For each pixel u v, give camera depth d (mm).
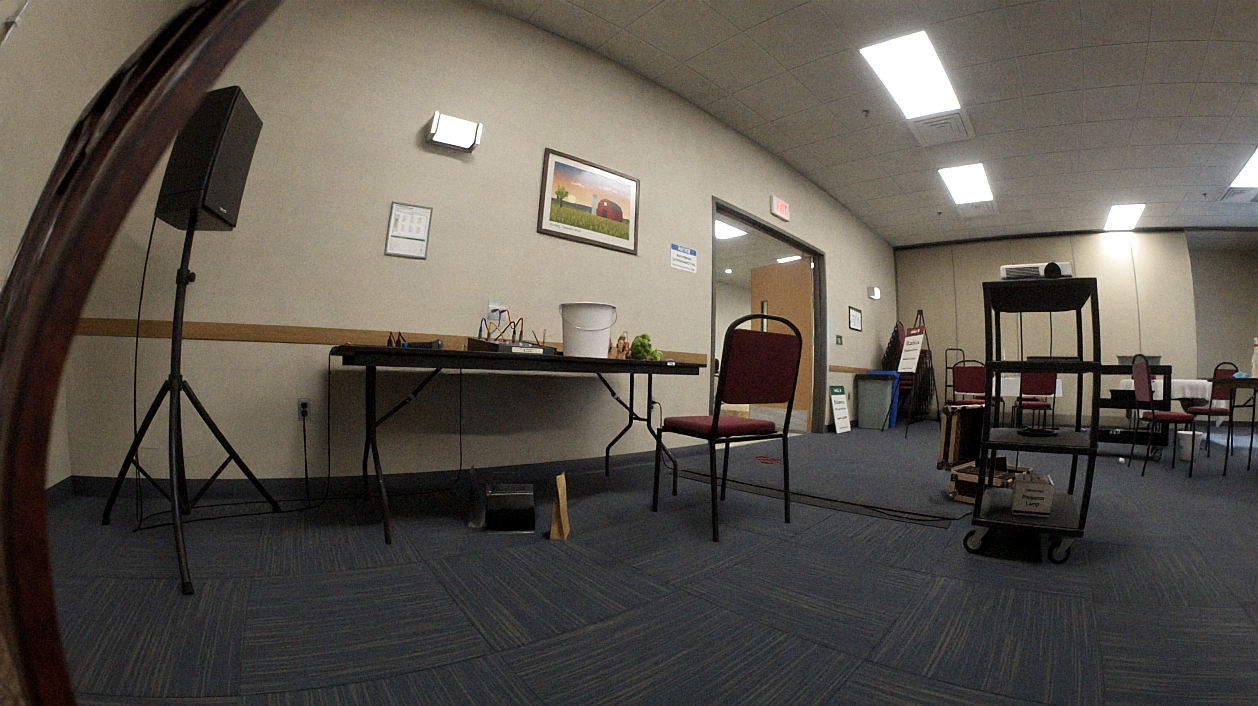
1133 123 2015
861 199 5432
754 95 3395
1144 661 436
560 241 2765
